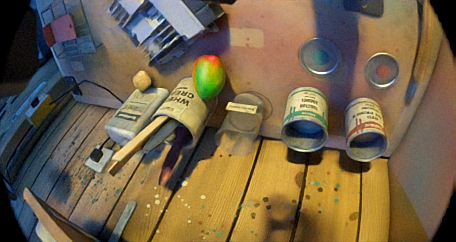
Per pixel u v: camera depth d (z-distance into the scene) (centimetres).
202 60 39.0
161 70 50.7
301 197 45.8
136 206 46.8
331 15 29.1
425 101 29.0
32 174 54.6
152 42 41.7
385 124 39.3
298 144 42.2
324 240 36.6
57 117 78.4
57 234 18.0
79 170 55.5
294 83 41.6
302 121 41.8
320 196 44.2
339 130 45.8
